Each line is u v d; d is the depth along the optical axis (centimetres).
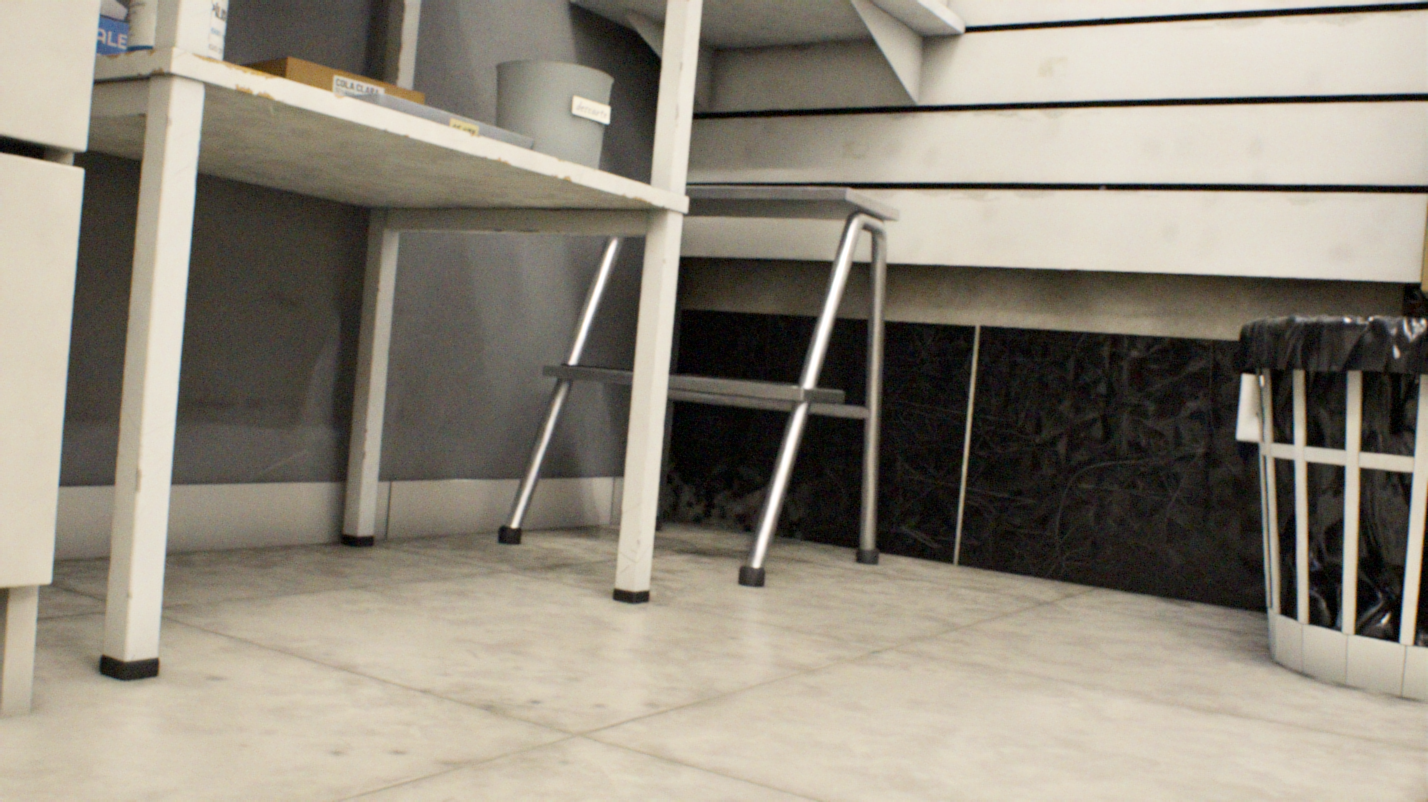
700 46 197.2
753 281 204.3
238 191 139.8
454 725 81.8
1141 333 173.0
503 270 175.7
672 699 93.8
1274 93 158.0
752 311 204.2
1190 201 162.9
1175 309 170.8
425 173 120.3
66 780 64.6
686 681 99.8
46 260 71.9
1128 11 167.6
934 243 180.7
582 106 127.9
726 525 205.3
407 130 100.5
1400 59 150.6
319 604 116.2
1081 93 170.5
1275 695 113.2
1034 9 174.2
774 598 143.0
